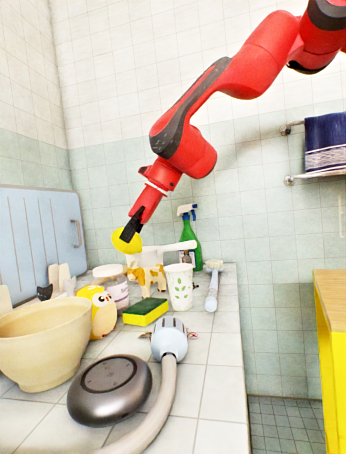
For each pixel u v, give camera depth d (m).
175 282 0.616
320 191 0.987
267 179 1.030
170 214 1.141
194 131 0.549
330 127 0.880
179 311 0.626
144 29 1.104
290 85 0.983
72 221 1.069
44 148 1.081
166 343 0.394
